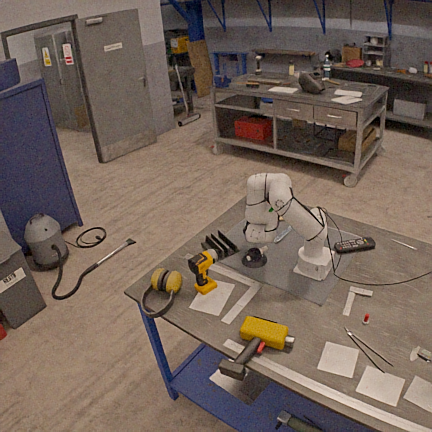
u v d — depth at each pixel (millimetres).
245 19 6584
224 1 6630
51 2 3613
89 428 1797
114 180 4492
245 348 1160
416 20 4687
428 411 894
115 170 4749
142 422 1837
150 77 5243
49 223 2940
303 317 1298
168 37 7987
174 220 3596
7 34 3330
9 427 1758
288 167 4382
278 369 1117
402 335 1160
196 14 7123
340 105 3470
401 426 874
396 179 3939
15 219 3011
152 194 4088
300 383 1062
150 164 4799
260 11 6304
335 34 5671
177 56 7444
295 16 5944
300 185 3983
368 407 951
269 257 1603
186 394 1784
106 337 2395
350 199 3654
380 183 3887
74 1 3846
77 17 3958
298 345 1193
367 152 4027
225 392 1780
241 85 4341
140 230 3495
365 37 5370
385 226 3205
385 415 916
